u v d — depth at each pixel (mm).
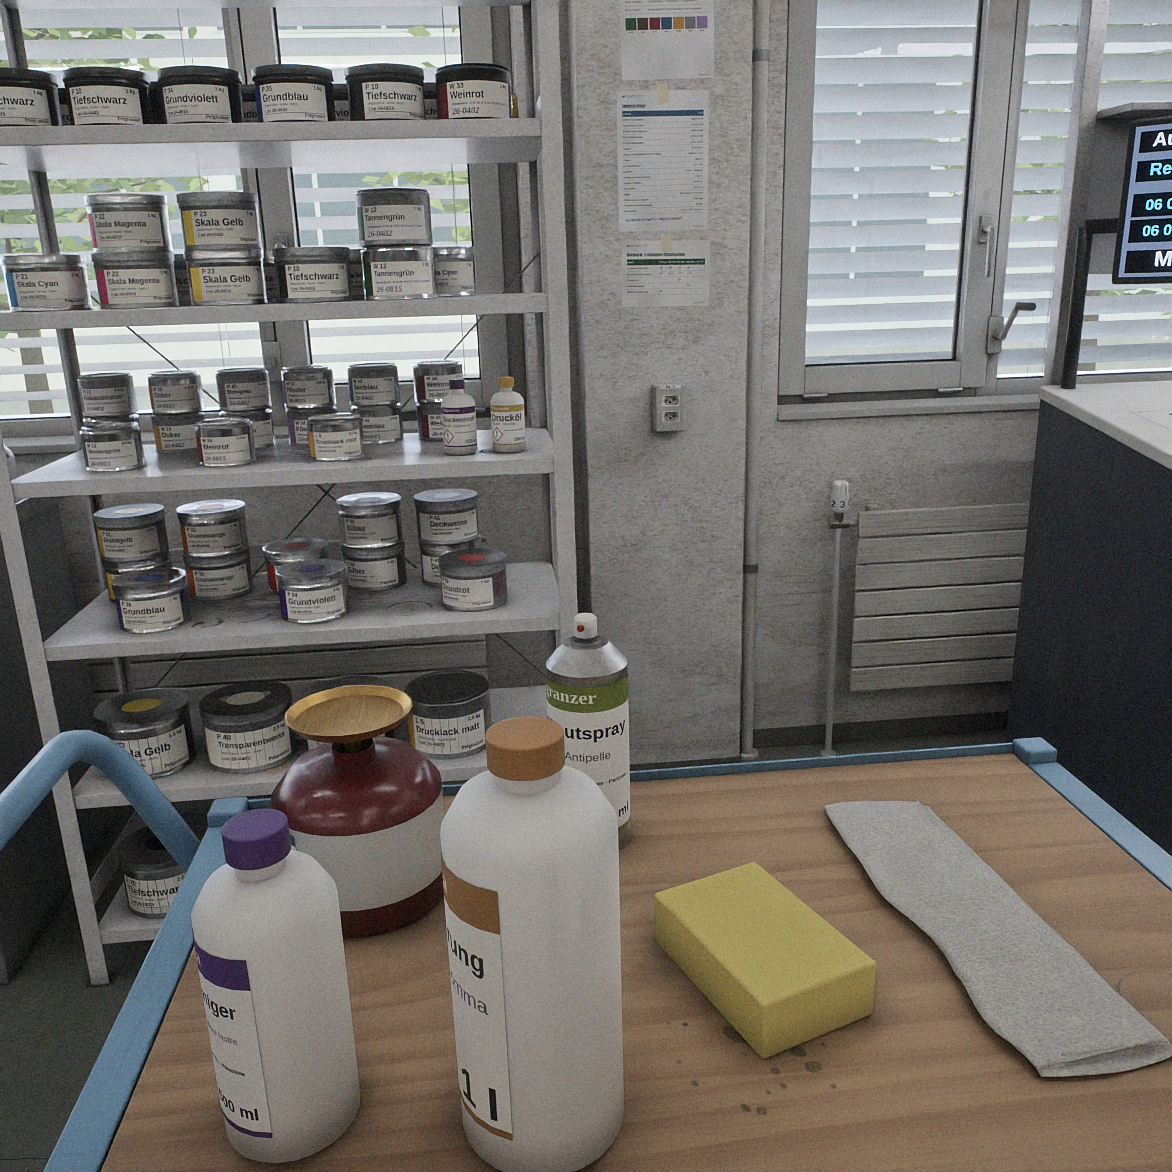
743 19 2261
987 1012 629
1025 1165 531
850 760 966
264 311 1707
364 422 2032
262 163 1928
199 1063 618
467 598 1948
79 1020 1942
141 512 2051
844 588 2853
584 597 2782
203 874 817
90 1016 1952
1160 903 743
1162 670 1971
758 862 810
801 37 2567
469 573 1933
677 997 662
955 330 2867
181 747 2006
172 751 1988
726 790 924
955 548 2740
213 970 510
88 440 1807
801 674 2917
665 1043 622
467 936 497
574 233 2487
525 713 2224
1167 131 2022
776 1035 605
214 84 1648
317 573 1915
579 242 2386
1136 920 725
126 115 1651
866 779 936
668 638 2670
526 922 481
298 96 1656
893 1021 635
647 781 945
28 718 2200
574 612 1913
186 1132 568
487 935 488
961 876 768
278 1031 517
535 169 2052
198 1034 642
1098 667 2179
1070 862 797
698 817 879
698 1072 599
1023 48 2650
